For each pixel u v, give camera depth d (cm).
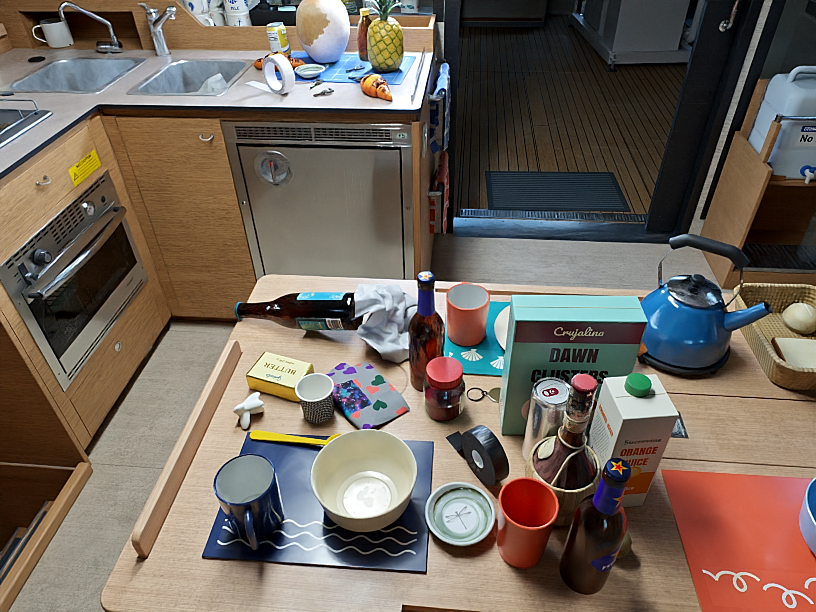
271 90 178.6
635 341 79.5
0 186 141.3
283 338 112.2
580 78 457.7
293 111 170.0
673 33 460.7
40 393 159.6
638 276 253.3
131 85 187.2
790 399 97.9
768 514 81.0
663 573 75.3
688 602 72.5
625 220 289.9
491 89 441.9
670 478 85.8
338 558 77.3
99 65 210.8
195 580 75.8
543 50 518.3
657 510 82.3
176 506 84.3
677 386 100.6
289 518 81.9
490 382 102.1
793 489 84.0
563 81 453.0
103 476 178.6
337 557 77.4
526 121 391.7
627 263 261.1
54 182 159.7
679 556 77.1
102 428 193.3
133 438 189.8
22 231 149.0
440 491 83.0
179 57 210.4
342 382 100.2
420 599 73.4
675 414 70.8
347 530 80.3
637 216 292.7
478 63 492.6
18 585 150.5
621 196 307.9
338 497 83.6
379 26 181.7
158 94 179.2
